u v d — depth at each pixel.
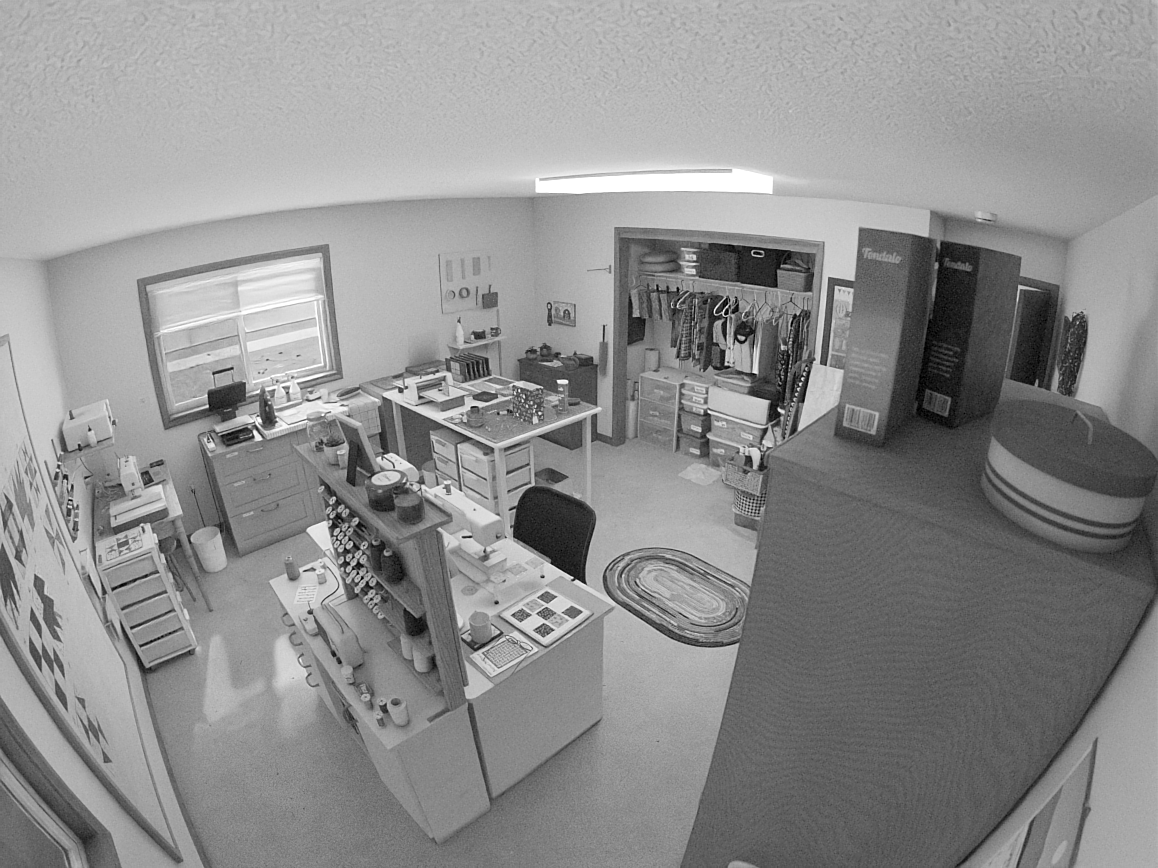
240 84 0.522
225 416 3.605
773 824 1.005
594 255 5.016
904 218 3.052
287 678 2.598
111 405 3.025
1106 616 0.473
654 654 2.909
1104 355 1.162
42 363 2.026
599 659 2.297
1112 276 1.122
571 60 0.628
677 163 1.955
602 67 0.663
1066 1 0.192
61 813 0.629
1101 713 0.459
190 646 2.607
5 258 1.324
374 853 1.734
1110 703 0.443
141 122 0.533
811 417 3.572
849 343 0.801
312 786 1.995
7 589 0.840
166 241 3.031
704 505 4.443
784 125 1.006
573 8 0.439
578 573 2.464
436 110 0.903
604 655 2.908
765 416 4.572
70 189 0.758
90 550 2.254
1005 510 0.603
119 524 2.446
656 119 1.060
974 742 0.643
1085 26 0.210
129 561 2.250
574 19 0.471
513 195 4.769
